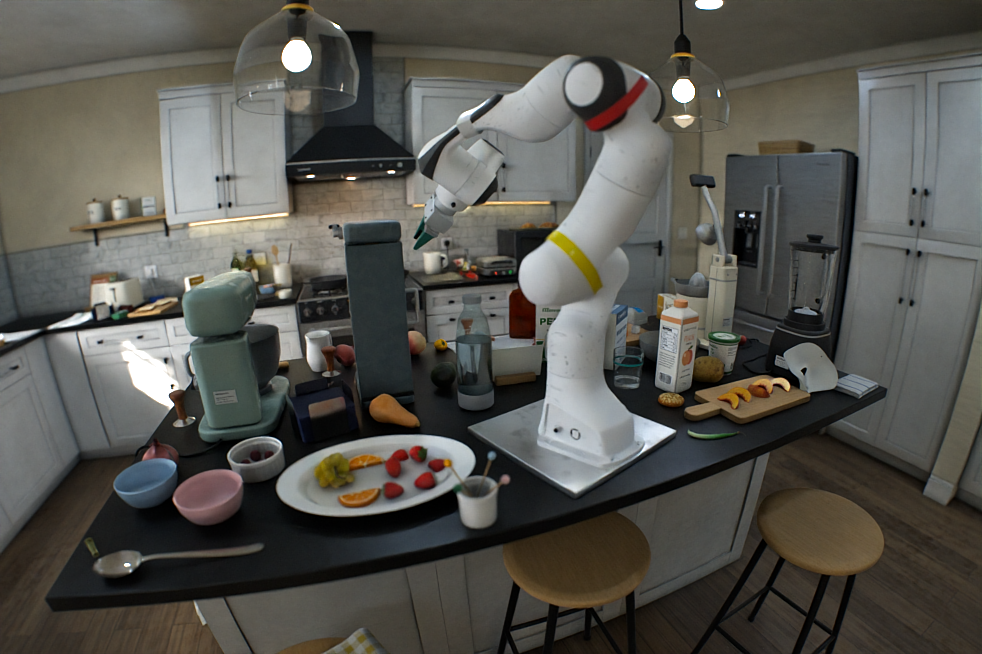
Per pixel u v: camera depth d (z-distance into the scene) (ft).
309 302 8.044
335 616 3.255
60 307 7.621
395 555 1.927
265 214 8.180
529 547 3.115
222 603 2.817
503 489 2.455
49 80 6.293
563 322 2.768
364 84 8.310
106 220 7.681
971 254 5.100
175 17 5.767
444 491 2.308
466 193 3.065
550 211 11.586
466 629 3.784
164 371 7.340
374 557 1.903
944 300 5.635
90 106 6.887
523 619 4.065
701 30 7.876
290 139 8.835
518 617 4.029
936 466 5.731
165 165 7.090
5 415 4.914
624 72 1.978
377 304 3.242
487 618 3.877
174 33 6.354
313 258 9.731
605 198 2.262
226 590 1.649
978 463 5.137
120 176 7.580
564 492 2.401
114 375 6.944
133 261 8.131
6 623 3.334
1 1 3.637
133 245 8.050
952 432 5.479
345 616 3.290
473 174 2.999
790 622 4.162
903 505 5.752
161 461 2.265
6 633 3.213
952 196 5.250
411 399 3.533
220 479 2.221
